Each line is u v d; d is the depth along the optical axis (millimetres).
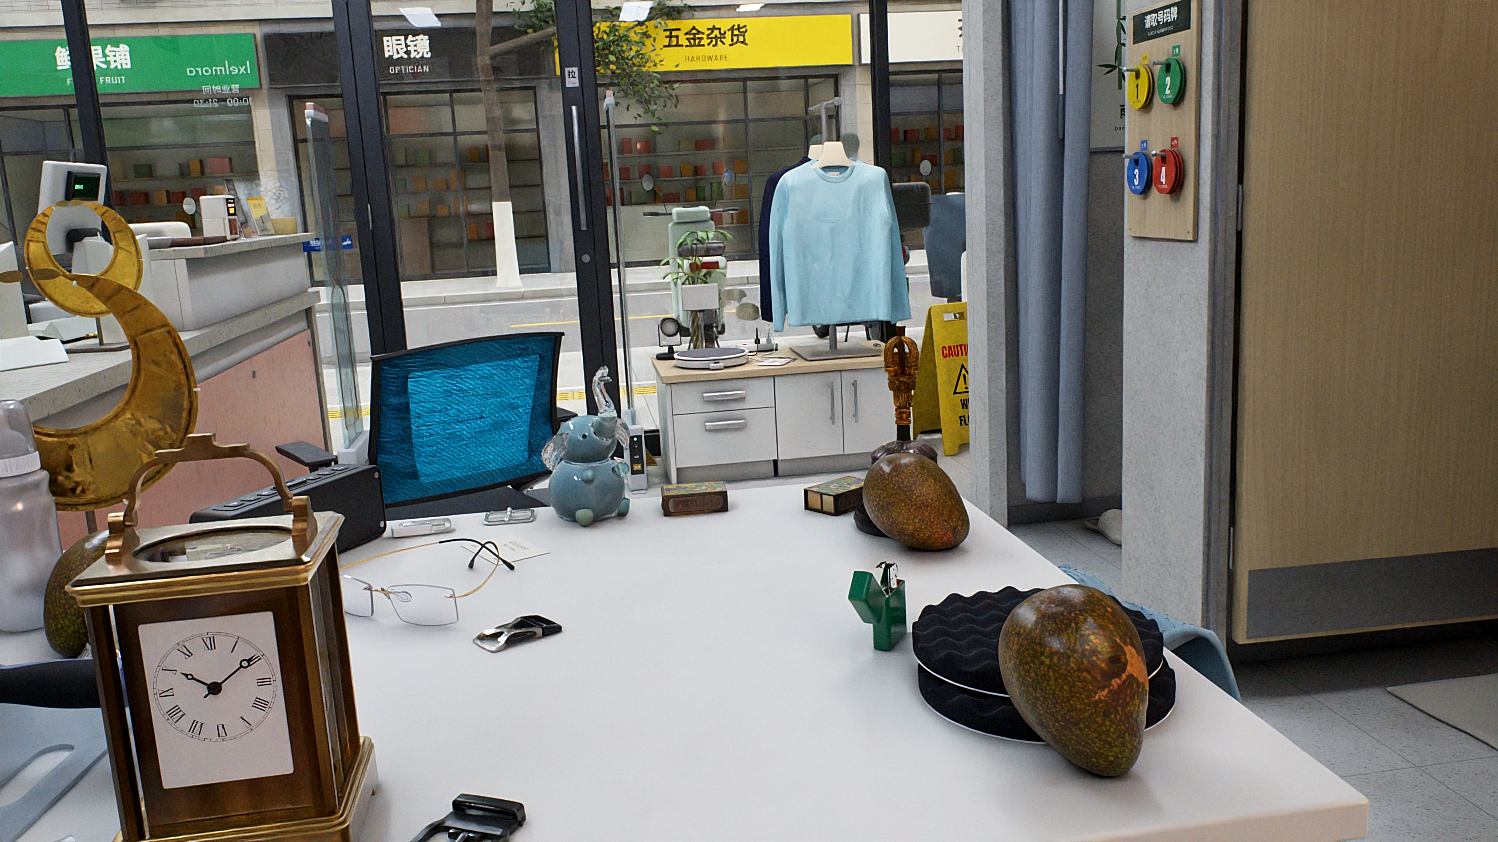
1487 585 2489
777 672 750
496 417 2312
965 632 718
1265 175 2269
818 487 1124
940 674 687
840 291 4624
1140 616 736
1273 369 2344
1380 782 2141
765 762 633
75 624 824
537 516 1152
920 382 5064
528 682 755
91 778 656
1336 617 2460
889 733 658
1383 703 2450
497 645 811
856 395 4546
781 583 918
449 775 637
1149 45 2458
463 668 783
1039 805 575
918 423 5153
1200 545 2438
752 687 729
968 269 3720
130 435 1012
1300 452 2383
